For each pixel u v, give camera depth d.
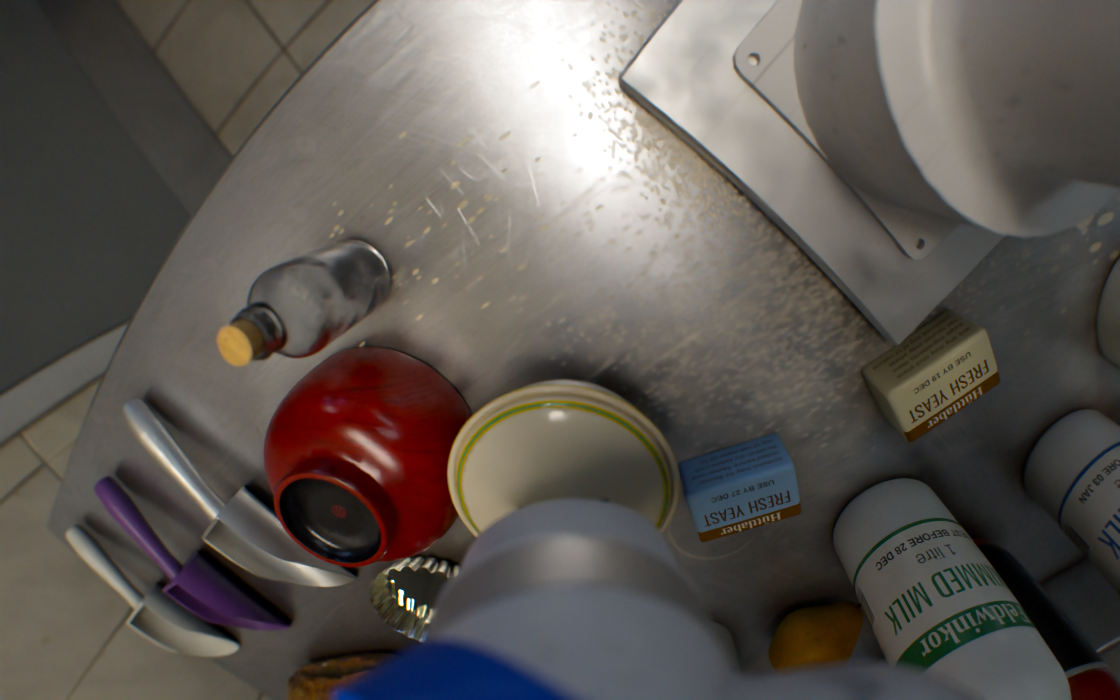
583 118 0.185
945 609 0.217
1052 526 0.340
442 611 0.098
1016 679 0.173
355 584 0.356
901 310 0.218
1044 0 0.059
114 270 0.524
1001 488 0.313
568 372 0.257
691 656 0.080
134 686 0.385
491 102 0.179
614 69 0.173
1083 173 0.086
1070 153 0.082
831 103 0.139
